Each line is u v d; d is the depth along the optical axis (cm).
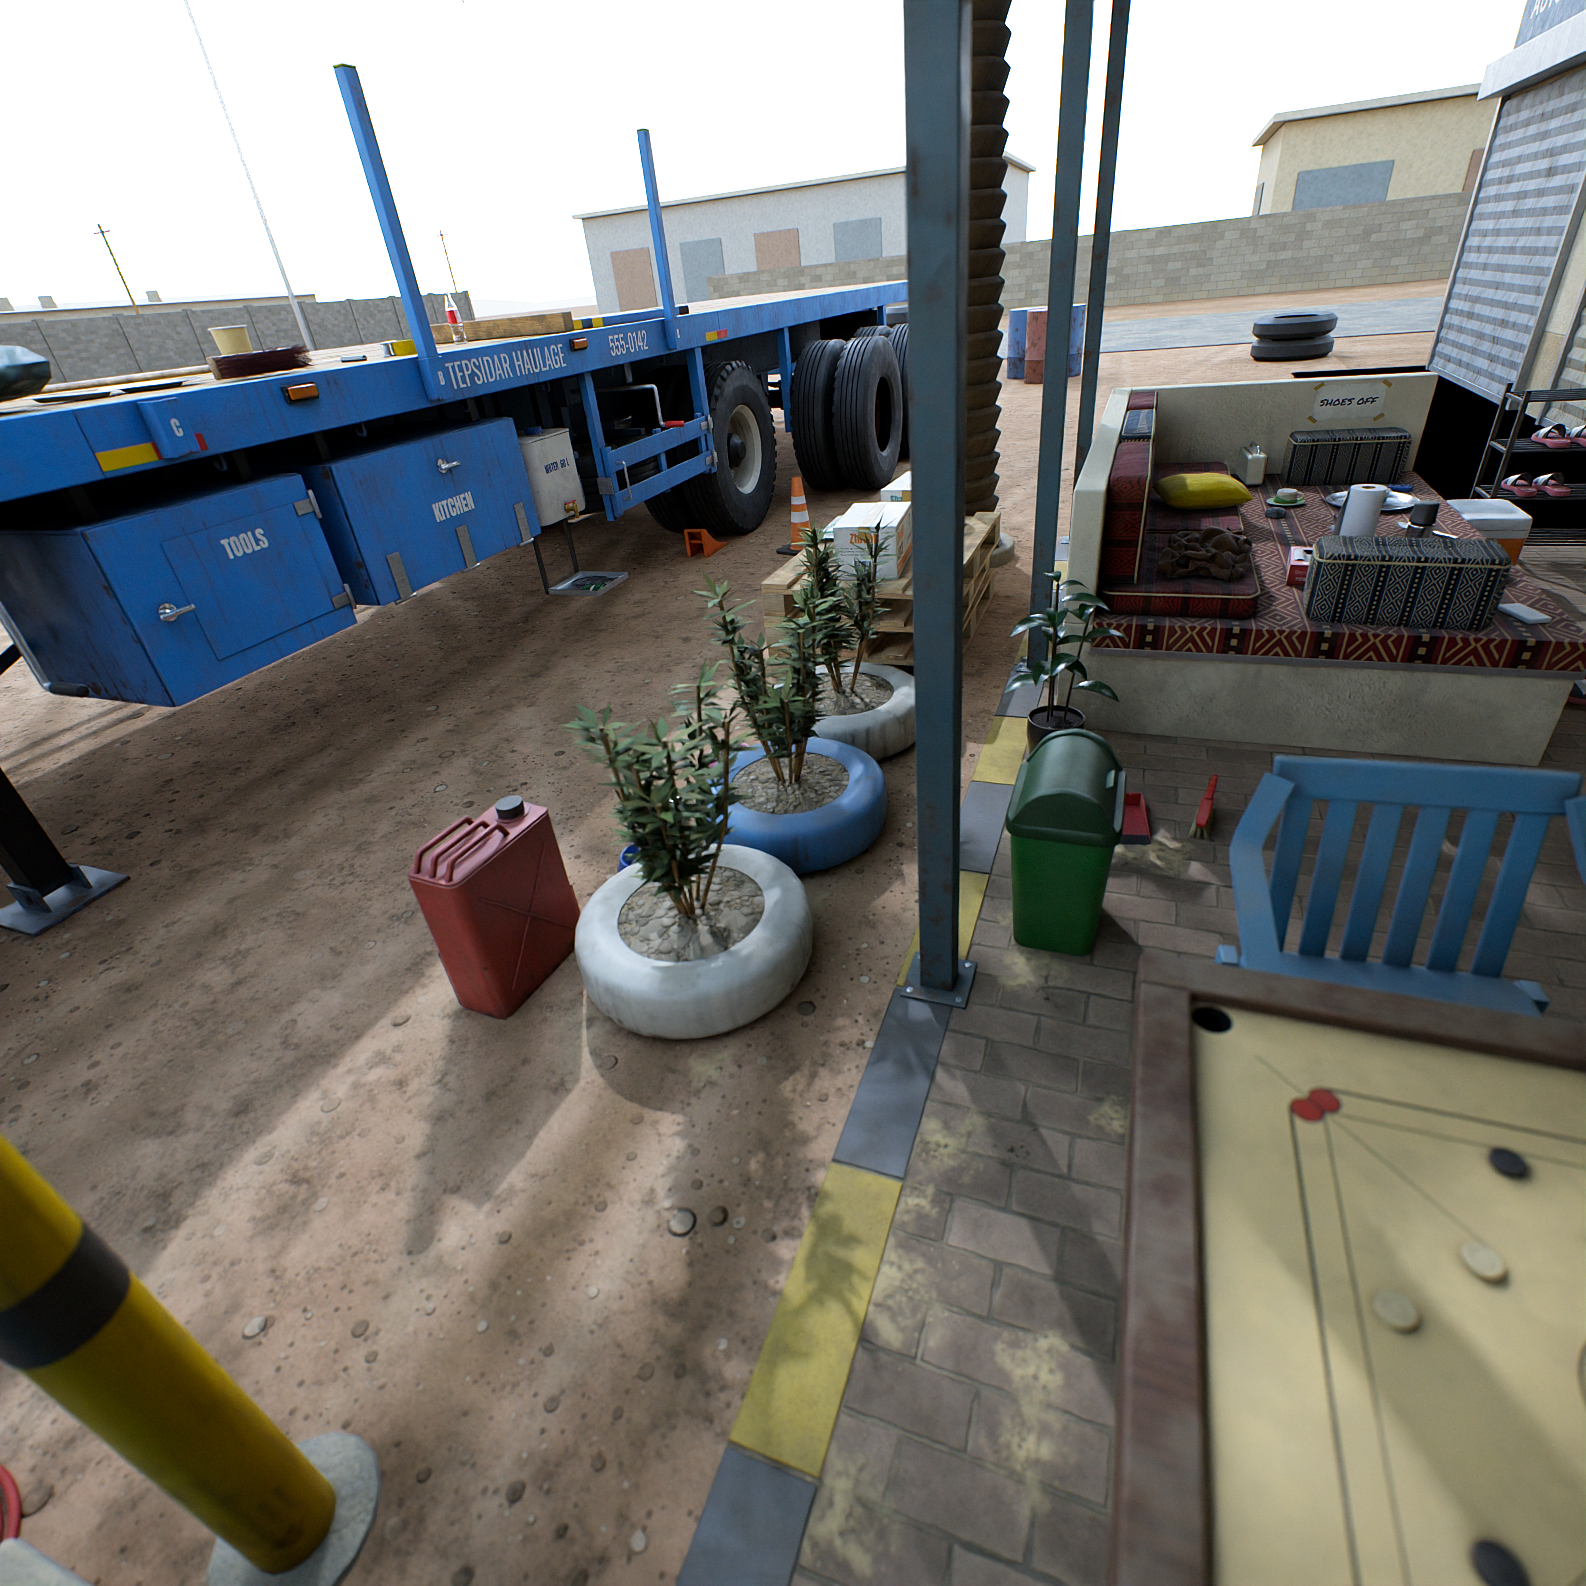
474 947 194.9
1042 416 304.0
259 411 252.0
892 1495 120.3
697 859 190.5
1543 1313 72.1
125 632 234.1
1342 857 137.3
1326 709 274.1
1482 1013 97.2
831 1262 149.2
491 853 194.9
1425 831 132.2
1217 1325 73.5
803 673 231.2
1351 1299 74.4
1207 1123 90.4
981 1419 127.2
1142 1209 81.0
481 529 349.5
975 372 430.8
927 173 118.4
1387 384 402.2
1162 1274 75.8
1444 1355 70.1
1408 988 136.5
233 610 256.0
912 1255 149.3
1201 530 335.1
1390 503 372.0
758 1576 113.9
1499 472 399.3
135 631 233.4
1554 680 247.4
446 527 331.6
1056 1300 140.7
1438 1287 74.6
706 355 645.8
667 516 569.3
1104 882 195.0
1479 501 390.0
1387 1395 68.1
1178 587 281.4
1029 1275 144.6
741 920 205.7
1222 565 279.9
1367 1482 63.5
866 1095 178.9
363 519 295.6
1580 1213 78.9
